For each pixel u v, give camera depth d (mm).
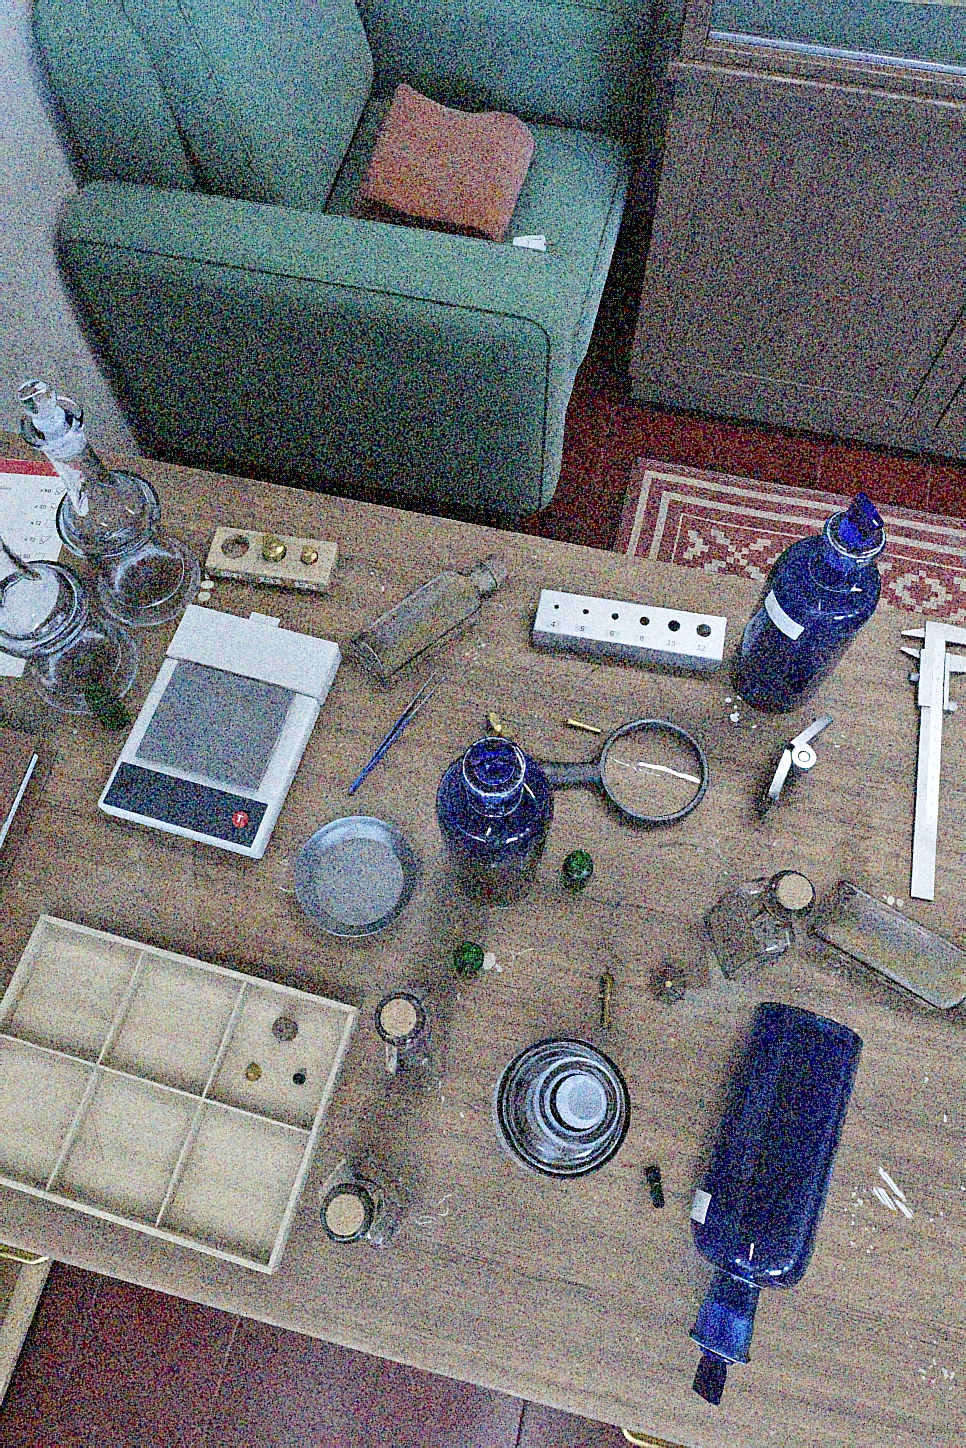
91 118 1273
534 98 1613
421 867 744
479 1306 635
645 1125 674
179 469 886
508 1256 645
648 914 728
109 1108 680
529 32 1519
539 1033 698
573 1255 645
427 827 756
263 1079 686
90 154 1327
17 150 1254
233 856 750
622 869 741
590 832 752
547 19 1501
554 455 1523
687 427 1899
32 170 1290
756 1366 619
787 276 1548
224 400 1536
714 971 712
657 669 803
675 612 793
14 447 899
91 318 1494
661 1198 636
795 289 1566
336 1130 676
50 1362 1333
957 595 1743
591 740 781
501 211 1466
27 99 1251
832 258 1499
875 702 788
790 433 1889
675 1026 698
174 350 1454
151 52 1192
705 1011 701
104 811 766
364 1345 628
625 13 1477
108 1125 676
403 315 1286
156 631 824
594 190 1557
